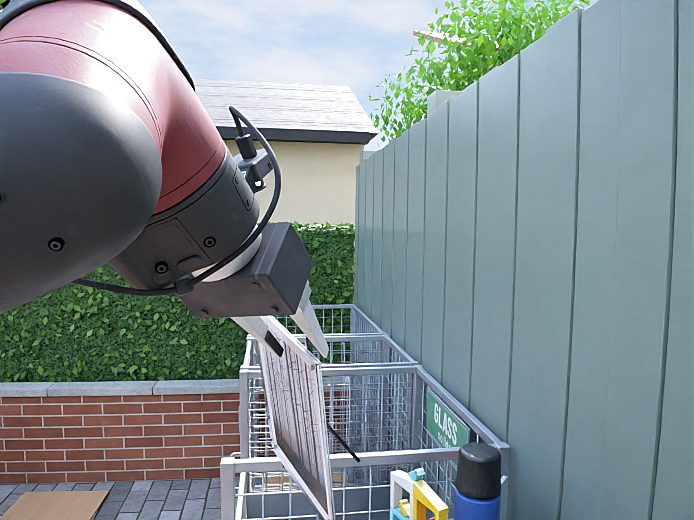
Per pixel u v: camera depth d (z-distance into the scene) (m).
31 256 0.155
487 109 1.110
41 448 2.576
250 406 1.839
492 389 1.072
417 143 1.637
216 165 0.299
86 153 0.152
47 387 2.576
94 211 0.159
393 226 1.969
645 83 0.622
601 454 0.711
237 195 0.317
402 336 1.817
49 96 0.149
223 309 0.379
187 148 0.276
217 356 2.846
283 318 2.889
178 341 2.808
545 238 0.866
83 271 0.178
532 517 0.892
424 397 1.563
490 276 1.097
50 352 2.704
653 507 0.605
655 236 0.609
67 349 2.718
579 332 0.772
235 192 0.316
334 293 2.906
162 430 2.668
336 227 2.925
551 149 0.846
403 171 1.811
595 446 0.726
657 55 0.599
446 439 1.232
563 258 0.811
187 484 2.651
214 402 2.701
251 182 0.382
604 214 0.713
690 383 0.555
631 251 0.652
